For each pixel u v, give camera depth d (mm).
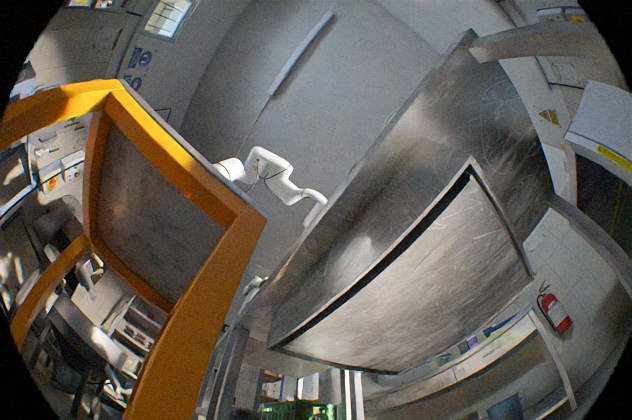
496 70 212
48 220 397
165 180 263
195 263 345
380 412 1270
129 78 897
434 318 331
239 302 2926
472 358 849
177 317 112
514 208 344
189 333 110
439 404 1097
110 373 360
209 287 152
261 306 494
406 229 220
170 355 88
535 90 885
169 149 213
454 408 948
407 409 1306
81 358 262
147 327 1596
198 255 334
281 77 1918
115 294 1583
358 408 496
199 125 2225
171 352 90
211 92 2028
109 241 337
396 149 301
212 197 237
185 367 90
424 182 232
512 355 830
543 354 592
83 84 100
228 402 336
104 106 161
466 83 236
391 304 300
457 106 258
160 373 73
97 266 786
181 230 308
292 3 1504
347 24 1652
